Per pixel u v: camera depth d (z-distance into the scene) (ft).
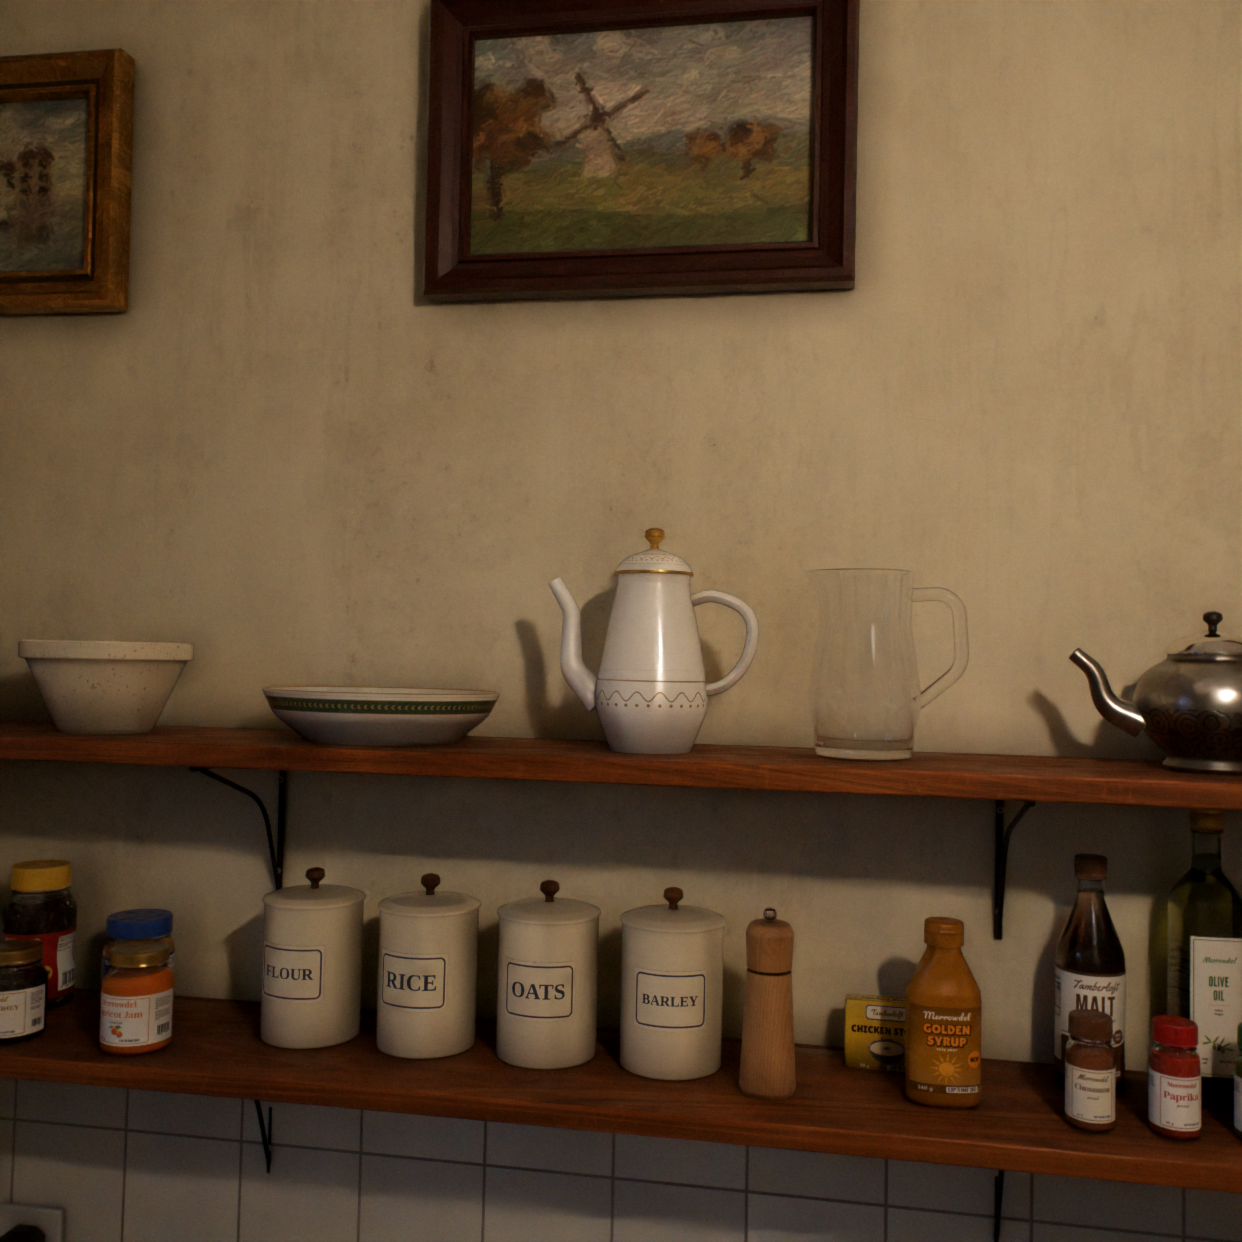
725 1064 4.090
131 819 4.831
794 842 4.365
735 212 4.428
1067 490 4.240
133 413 4.893
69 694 4.215
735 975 4.386
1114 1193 4.112
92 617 4.893
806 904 4.350
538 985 3.999
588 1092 3.802
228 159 4.857
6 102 4.970
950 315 4.333
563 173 4.549
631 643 3.935
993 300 4.308
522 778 3.762
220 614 4.794
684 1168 4.371
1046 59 4.305
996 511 4.280
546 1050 3.993
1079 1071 3.588
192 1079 3.920
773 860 4.376
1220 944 3.794
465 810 4.588
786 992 3.805
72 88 4.874
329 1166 4.609
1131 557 4.195
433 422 4.665
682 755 3.902
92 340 4.937
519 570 4.583
